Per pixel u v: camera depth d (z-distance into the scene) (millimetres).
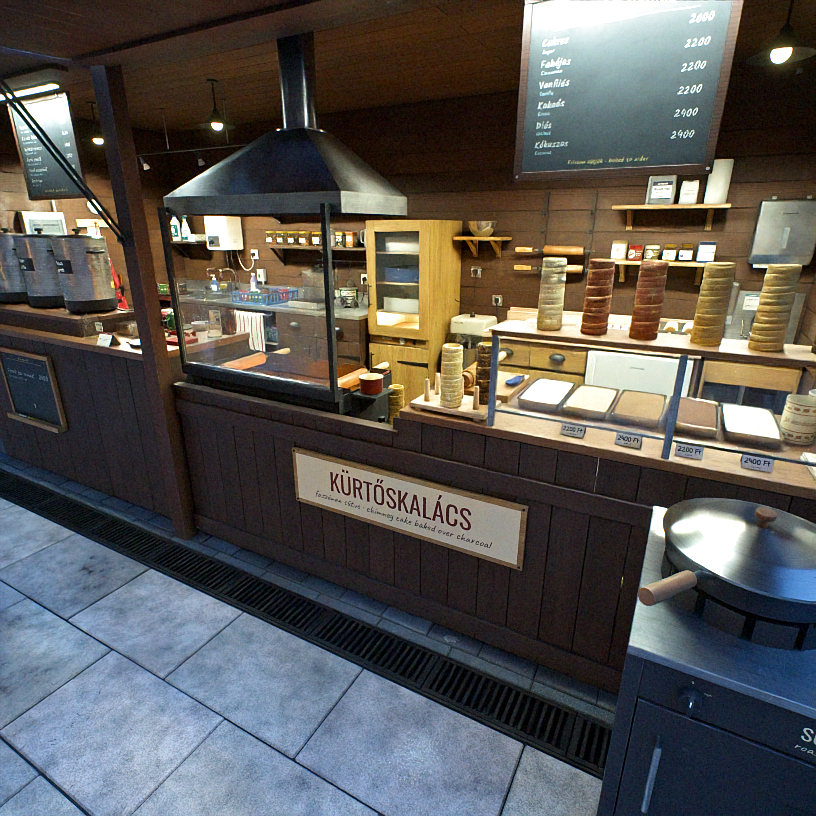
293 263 4605
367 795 1431
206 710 1683
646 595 795
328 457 2019
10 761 1520
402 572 2031
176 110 3923
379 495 1948
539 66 1355
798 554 926
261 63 2792
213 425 2330
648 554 1171
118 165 2009
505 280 3720
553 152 1400
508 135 3419
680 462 1403
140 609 2126
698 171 1254
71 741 1580
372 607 2140
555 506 1621
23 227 3955
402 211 2122
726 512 1060
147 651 1915
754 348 1292
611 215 3265
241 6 1348
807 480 1304
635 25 1233
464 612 1930
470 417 1694
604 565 1600
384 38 2417
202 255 5125
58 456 3154
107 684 1777
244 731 1616
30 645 1941
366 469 1942
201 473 2487
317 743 1575
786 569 894
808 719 809
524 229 3549
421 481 1832
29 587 2254
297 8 1327
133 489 2840
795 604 863
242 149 2008
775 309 1240
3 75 1972
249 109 3881
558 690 1766
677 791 963
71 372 2788
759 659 887
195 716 1662
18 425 3293
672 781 961
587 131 1347
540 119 1392
